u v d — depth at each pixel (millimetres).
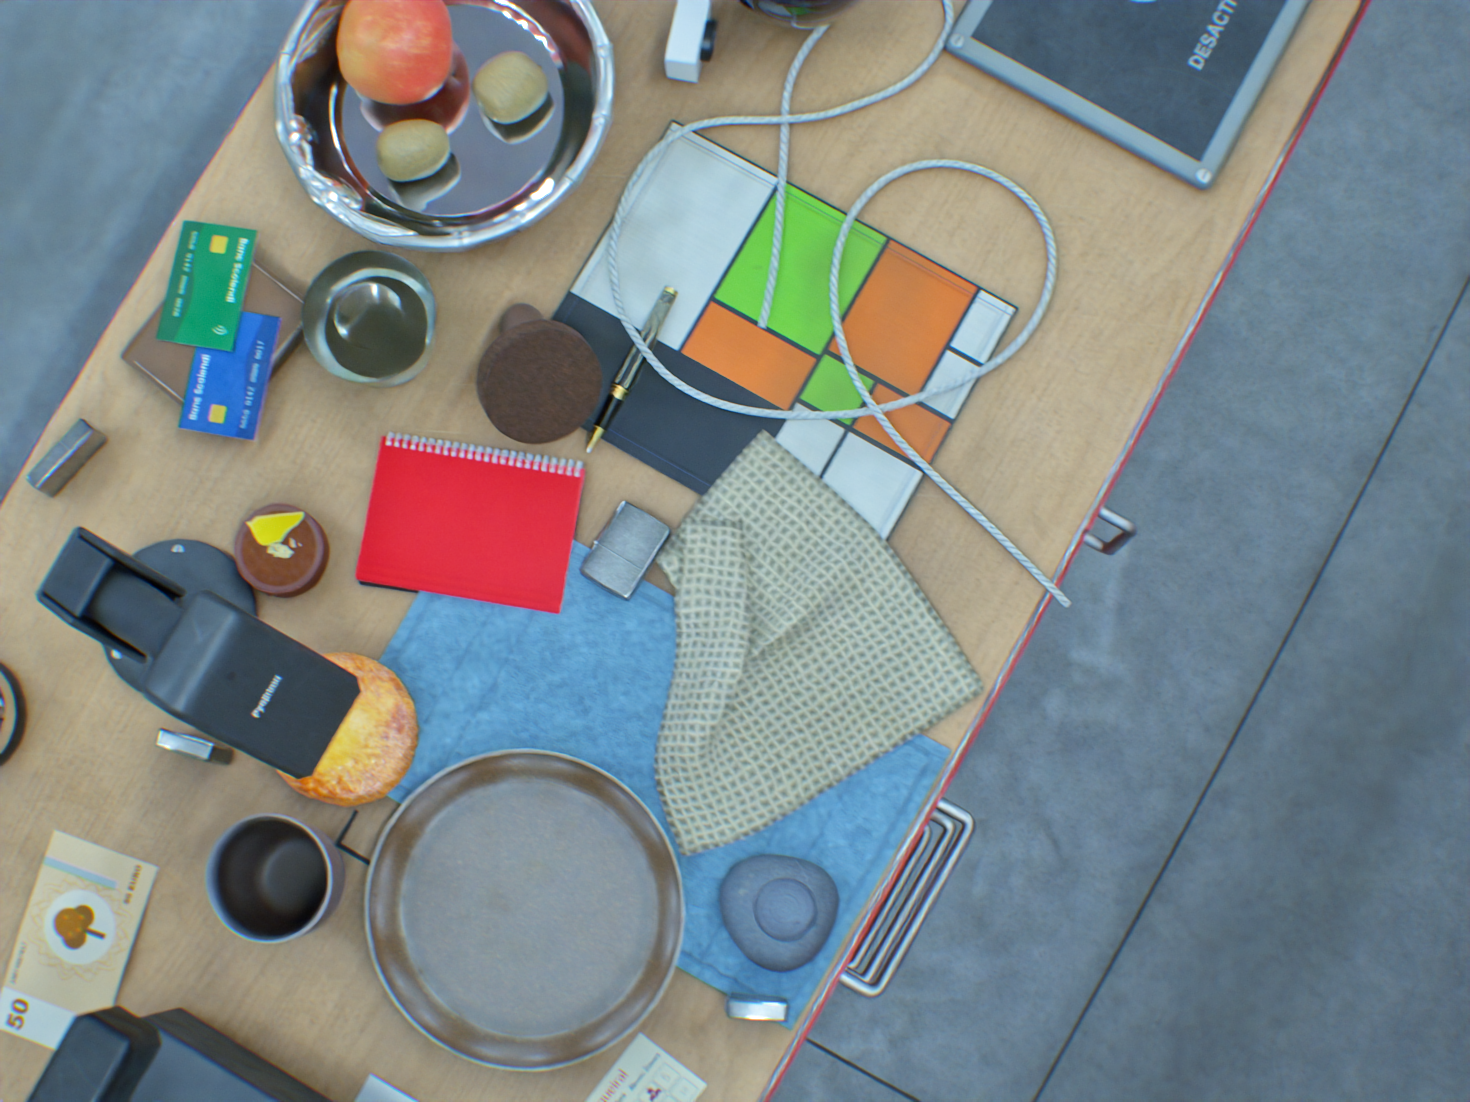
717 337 1491
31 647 1467
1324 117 2451
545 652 1461
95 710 1460
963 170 1511
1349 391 2403
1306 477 2389
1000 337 1490
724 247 1501
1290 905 2319
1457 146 2445
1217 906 2320
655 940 1423
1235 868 2326
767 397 1485
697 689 1434
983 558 1471
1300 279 2422
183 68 2470
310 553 1451
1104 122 1503
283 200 1512
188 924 1438
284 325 1480
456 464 1475
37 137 2460
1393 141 2446
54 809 1450
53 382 2416
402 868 1433
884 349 1489
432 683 1458
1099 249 1502
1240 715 2350
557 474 1473
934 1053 2300
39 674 1464
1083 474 1478
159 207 2445
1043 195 1508
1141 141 1501
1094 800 2338
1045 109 1517
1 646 1467
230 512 1479
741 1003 1369
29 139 2459
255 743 1177
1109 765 2344
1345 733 2346
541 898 1431
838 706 1451
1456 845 2327
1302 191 2437
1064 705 2354
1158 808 2336
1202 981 2308
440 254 1505
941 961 2314
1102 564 2376
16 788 1452
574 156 1469
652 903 1428
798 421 1482
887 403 1480
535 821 1437
